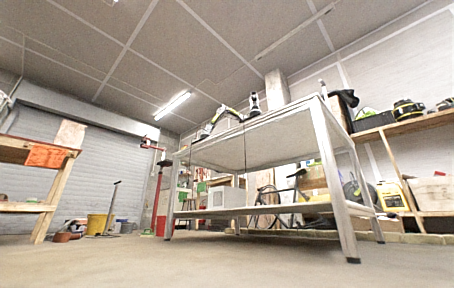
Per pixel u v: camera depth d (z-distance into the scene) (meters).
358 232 1.542
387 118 2.027
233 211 1.422
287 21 2.555
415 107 1.918
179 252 0.956
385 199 1.804
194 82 3.677
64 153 1.650
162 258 0.800
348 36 2.767
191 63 3.235
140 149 4.717
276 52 3.024
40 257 0.883
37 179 3.217
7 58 3.157
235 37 2.778
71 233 1.740
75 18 2.533
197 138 5.071
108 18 2.524
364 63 2.625
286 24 2.594
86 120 3.840
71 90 3.891
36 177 3.217
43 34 2.753
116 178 4.089
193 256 0.843
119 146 4.356
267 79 3.410
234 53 3.043
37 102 3.329
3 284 0.476
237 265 0.664
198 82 3.677
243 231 2.316
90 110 3.892
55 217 3.220
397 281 0.497
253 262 0.712
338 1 2.315
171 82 3.673
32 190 3.134
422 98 2.083
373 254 0.898
